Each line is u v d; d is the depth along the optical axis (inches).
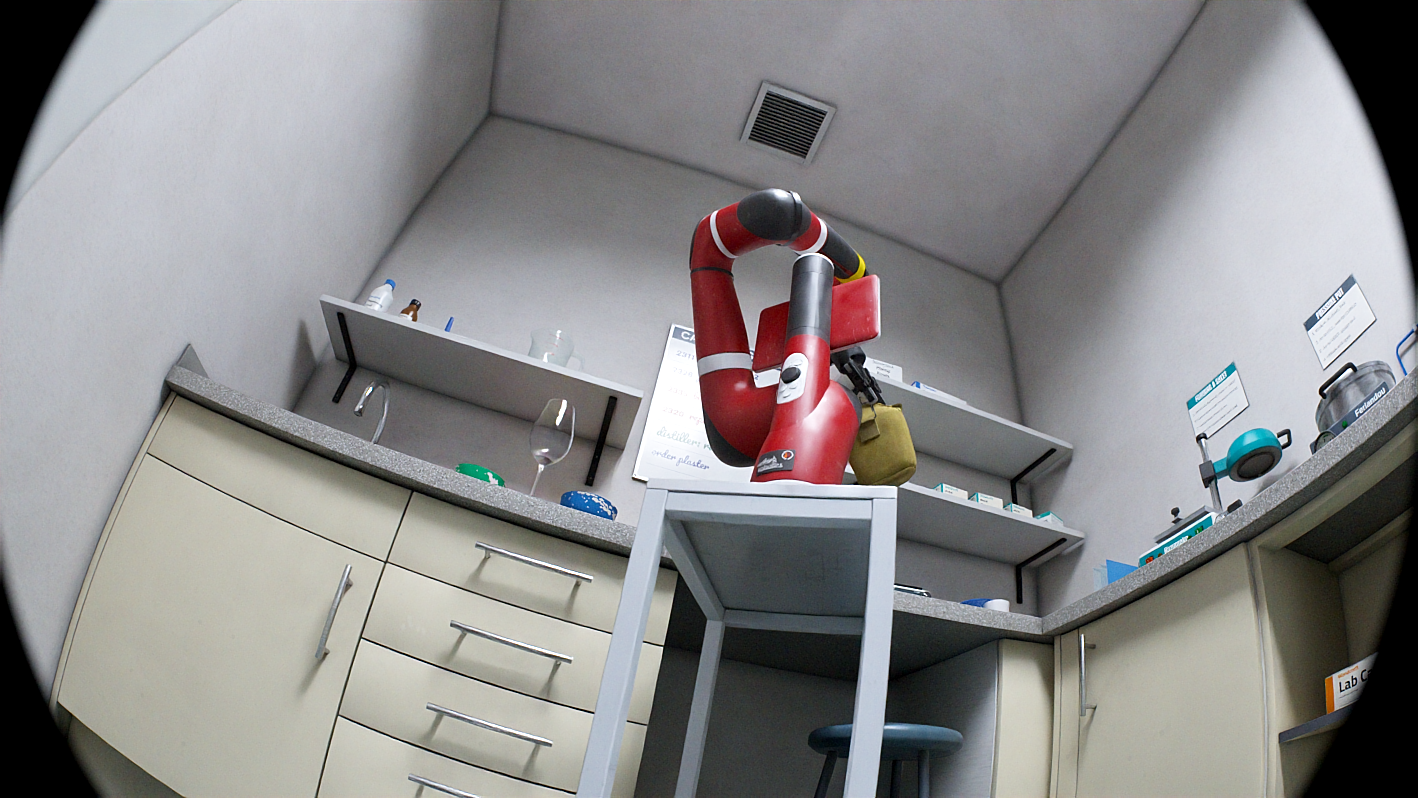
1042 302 95.78
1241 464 43.10
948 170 95.37
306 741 30.43
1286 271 45.13
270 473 38.91
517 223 87.78
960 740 40.90
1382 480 22.45
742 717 60.18
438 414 69.21
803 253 52.55
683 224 96.25
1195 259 60.84
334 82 49.63
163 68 26.07
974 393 94.02
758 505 28.72
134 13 7.01
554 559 42.22
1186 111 63.42
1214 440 53.17
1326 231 39.03
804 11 78.80
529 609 39.93
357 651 34.83
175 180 32.43
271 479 38.72
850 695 64.09
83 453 28.45
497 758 33.97
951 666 53.23
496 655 37.60
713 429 47.38
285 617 34.22
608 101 96.26
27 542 22.19
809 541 32.15
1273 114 46.32
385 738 32.42
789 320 45.73
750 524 31.59
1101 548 67.51
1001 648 47.23
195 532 34.58
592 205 93.54
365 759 31.22
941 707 52.05
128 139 25.61
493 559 41.00
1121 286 75.65
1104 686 38.64
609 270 87.31
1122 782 32.20
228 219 41.26
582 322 81.38
